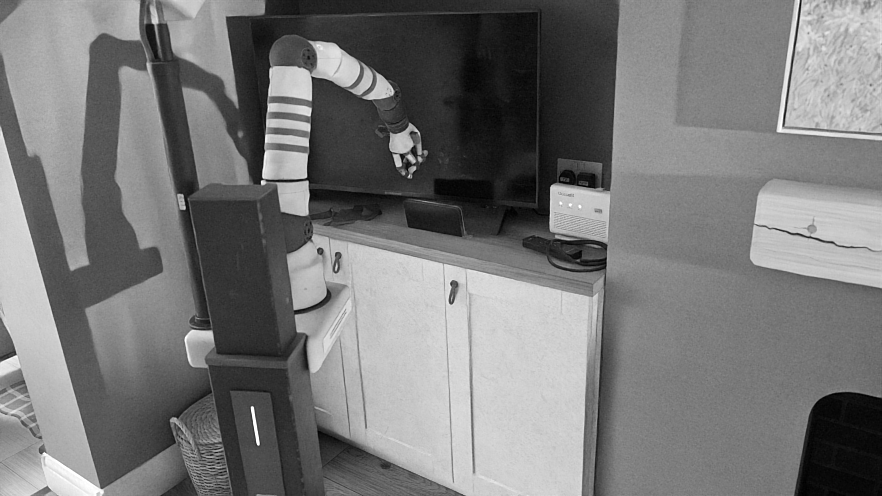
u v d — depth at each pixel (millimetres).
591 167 2091
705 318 1619
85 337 2103
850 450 1918
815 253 1341
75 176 1990
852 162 1342
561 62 2046
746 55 1387
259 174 2550
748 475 1687
